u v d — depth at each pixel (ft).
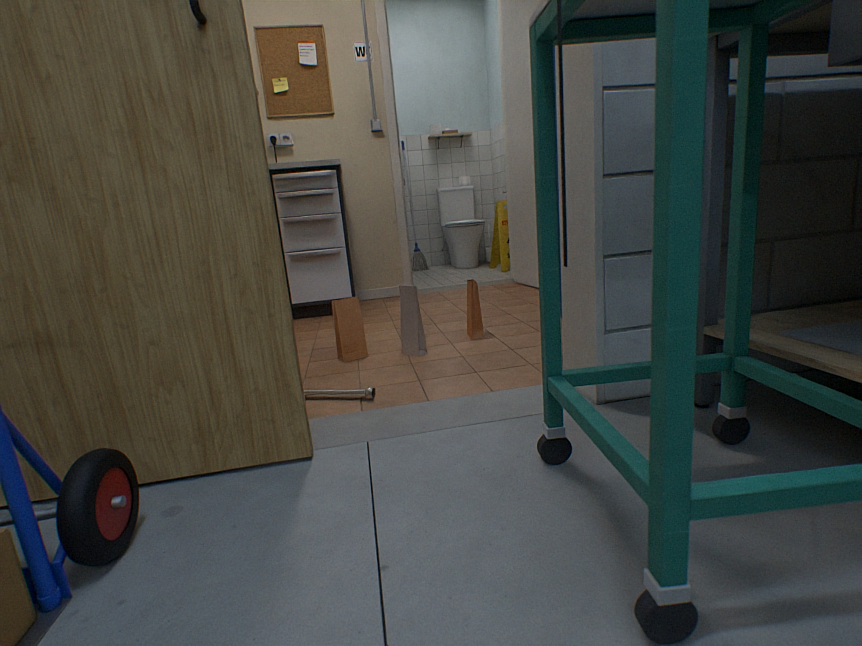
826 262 4.315
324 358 6.447
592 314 4.080
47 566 2.355
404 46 15.061
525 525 2.707
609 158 3.770
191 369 3.375
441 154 15.913
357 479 3.351
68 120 2.940
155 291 3.229
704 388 3.903
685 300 1.580
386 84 10.013
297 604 2.291
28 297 3.105
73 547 2.425
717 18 2.720
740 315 3.120
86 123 2.960
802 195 4.134
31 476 3.341
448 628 2.083
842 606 2.014
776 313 3.960
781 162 4.043
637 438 3.562
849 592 2.079
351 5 9.633
